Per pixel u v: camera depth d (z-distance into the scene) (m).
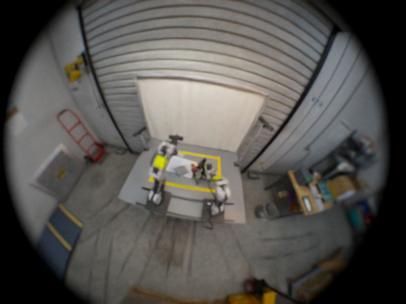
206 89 0.737
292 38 0.347
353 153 0.684
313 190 0.867
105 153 1.749
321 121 0.783
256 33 0.417
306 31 0.259
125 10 0.310
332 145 0.976
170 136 0.729
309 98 0.665
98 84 0.796
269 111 0.865
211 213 0.640
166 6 0.339
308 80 0.524
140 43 0.545
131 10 0.321
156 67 0.710
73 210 0.816
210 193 0.851
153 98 0.845
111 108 1.084
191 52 0.606
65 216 0.675
